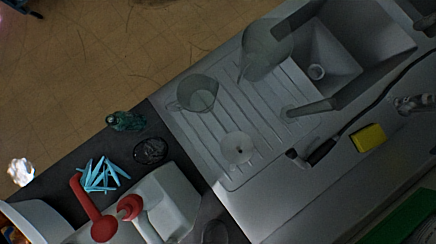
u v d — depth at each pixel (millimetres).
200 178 600
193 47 1603
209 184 597
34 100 1552
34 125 1525
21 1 1425
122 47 1607
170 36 1617
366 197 465
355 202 474
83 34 1625
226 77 648
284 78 646
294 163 604
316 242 445
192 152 610
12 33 1631
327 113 624
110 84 1566
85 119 1529
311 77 907
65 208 589
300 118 628
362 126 618
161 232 389
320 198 576
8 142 1508
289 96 638
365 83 712
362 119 621
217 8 1649
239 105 635
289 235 523
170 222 391
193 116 631
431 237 244
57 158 1490
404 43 685
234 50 660
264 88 642
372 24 739
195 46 1604
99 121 1526
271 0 1656
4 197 1452
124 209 330
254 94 639
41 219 514
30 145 1504
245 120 628
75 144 1503
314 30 938
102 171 604
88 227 384
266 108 633
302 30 938
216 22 1632
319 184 595
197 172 602
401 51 711
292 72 643
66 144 1504
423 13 933
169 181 458
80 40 1618
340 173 599
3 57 1603
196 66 647
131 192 370
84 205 274
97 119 1529
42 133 1516
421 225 268
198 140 621
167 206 395
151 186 394
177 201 421
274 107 634
